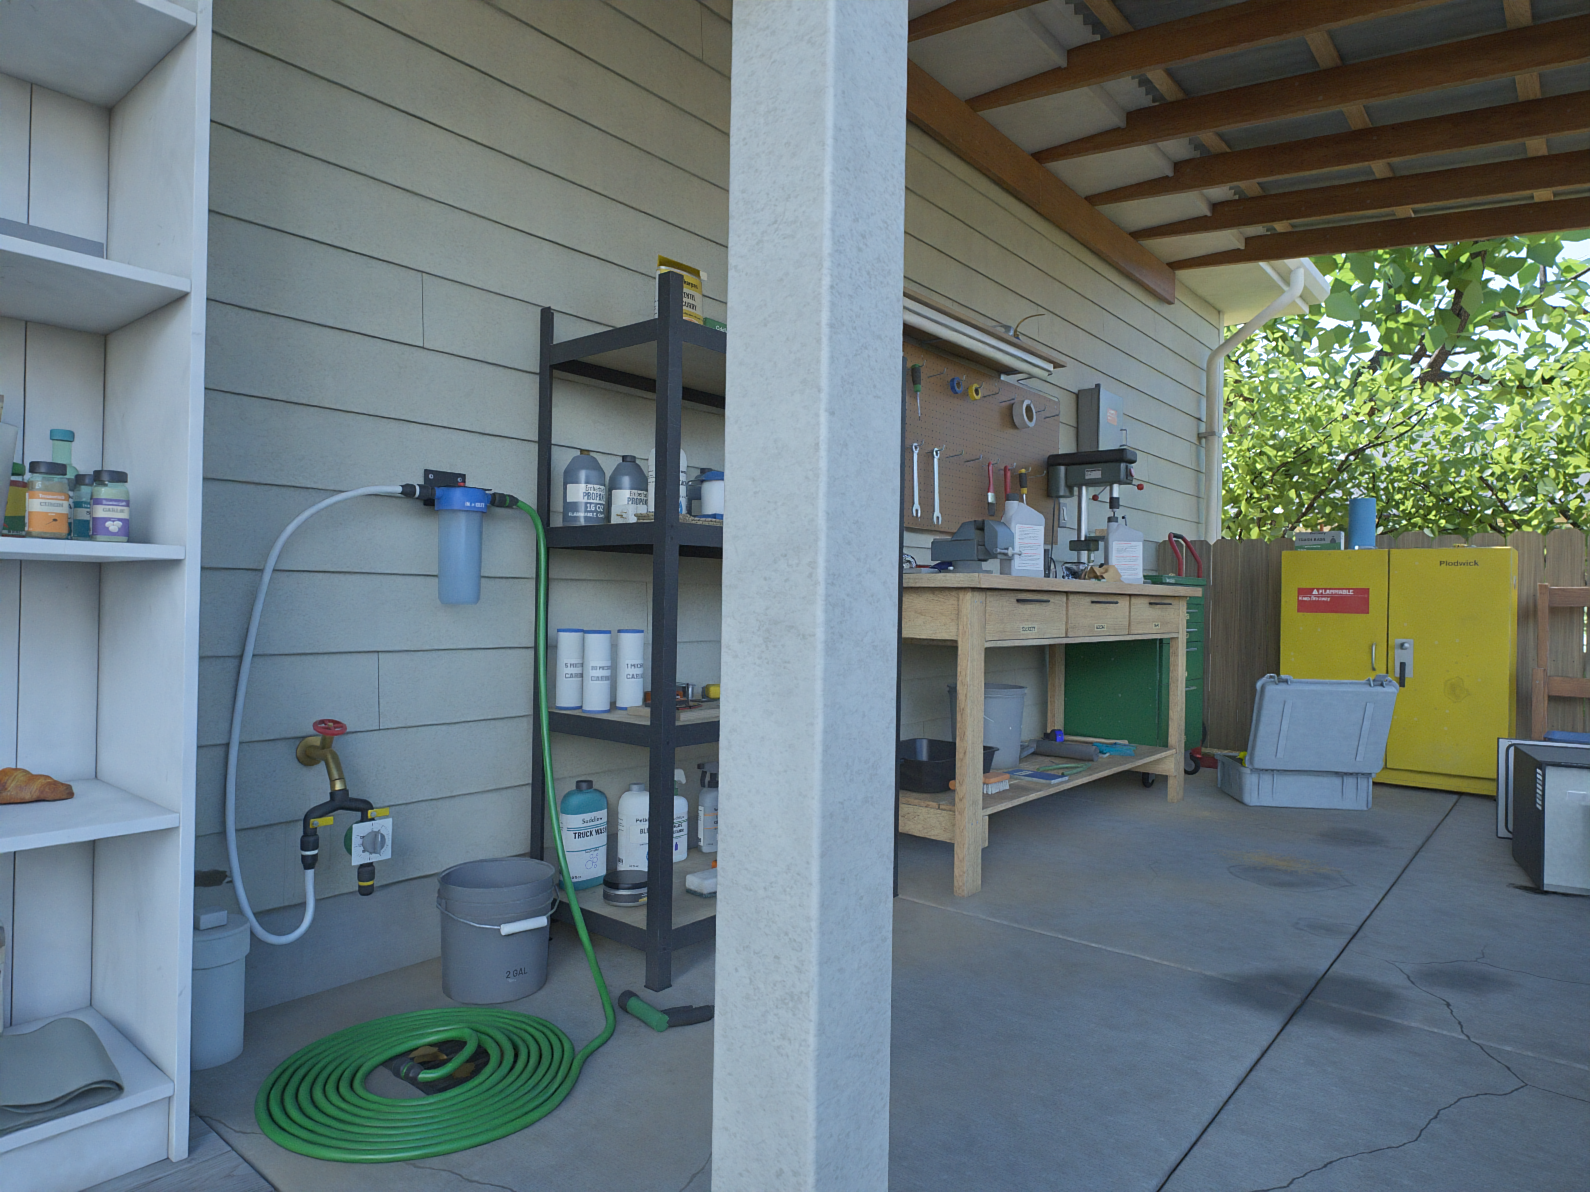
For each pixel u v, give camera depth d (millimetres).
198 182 1386
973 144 3820
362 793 2021
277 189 1883
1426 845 3388
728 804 662
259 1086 1602
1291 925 2508
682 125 2710
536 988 1998
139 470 1511
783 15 641
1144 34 3373
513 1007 1926
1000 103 3738
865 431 647
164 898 1413
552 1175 1370
